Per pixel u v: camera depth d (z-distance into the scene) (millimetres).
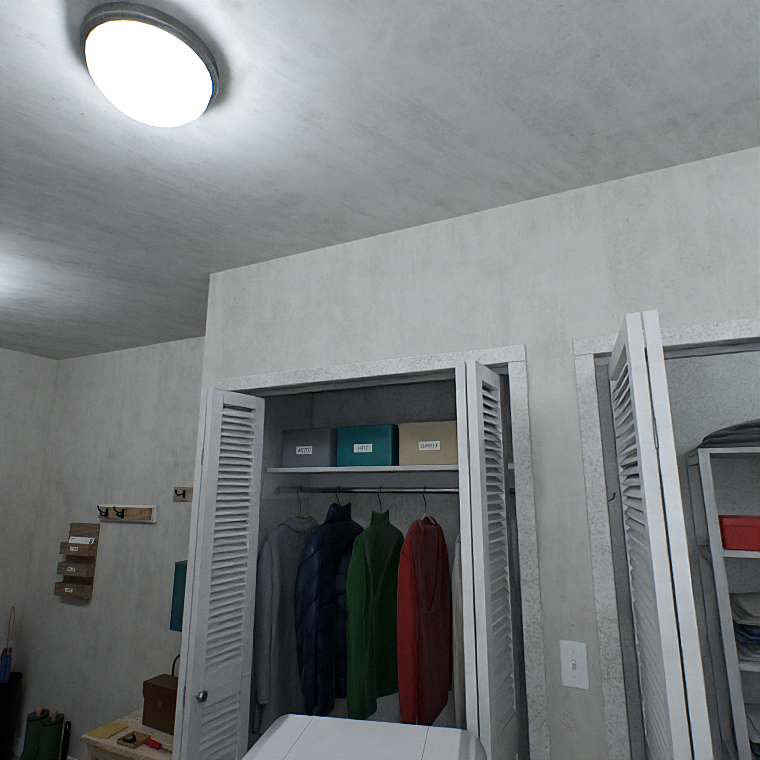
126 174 1503
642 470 958
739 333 1303
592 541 1356
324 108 1240
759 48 1071
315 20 1005
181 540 2895
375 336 1790
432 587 1907
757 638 1618
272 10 983
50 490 3489
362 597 1802
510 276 1616
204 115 1263
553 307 1537
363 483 2449
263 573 1979
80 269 2166
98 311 2691
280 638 2036
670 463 941
